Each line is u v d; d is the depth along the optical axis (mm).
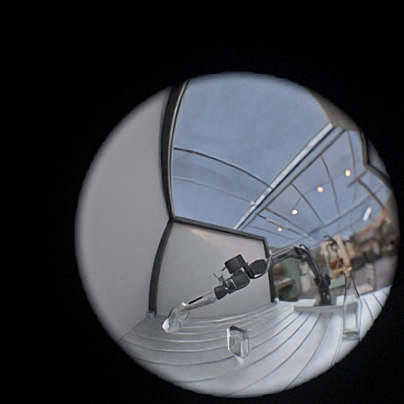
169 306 312
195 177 1384
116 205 86
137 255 209
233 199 1989
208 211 2311
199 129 631
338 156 615
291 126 537
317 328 130
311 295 1995
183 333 182
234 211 2372
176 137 640
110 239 79
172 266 439
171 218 539
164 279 376
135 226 187
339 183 1139
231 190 1759
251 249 824
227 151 1025
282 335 175
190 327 242
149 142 93
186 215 2359
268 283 726
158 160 185
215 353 113
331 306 187
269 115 464
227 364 73
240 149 997
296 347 92
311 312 264
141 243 237
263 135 767
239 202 2081
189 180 1418
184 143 772
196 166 1190
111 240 83
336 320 105
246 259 742
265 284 705
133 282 164
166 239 464
